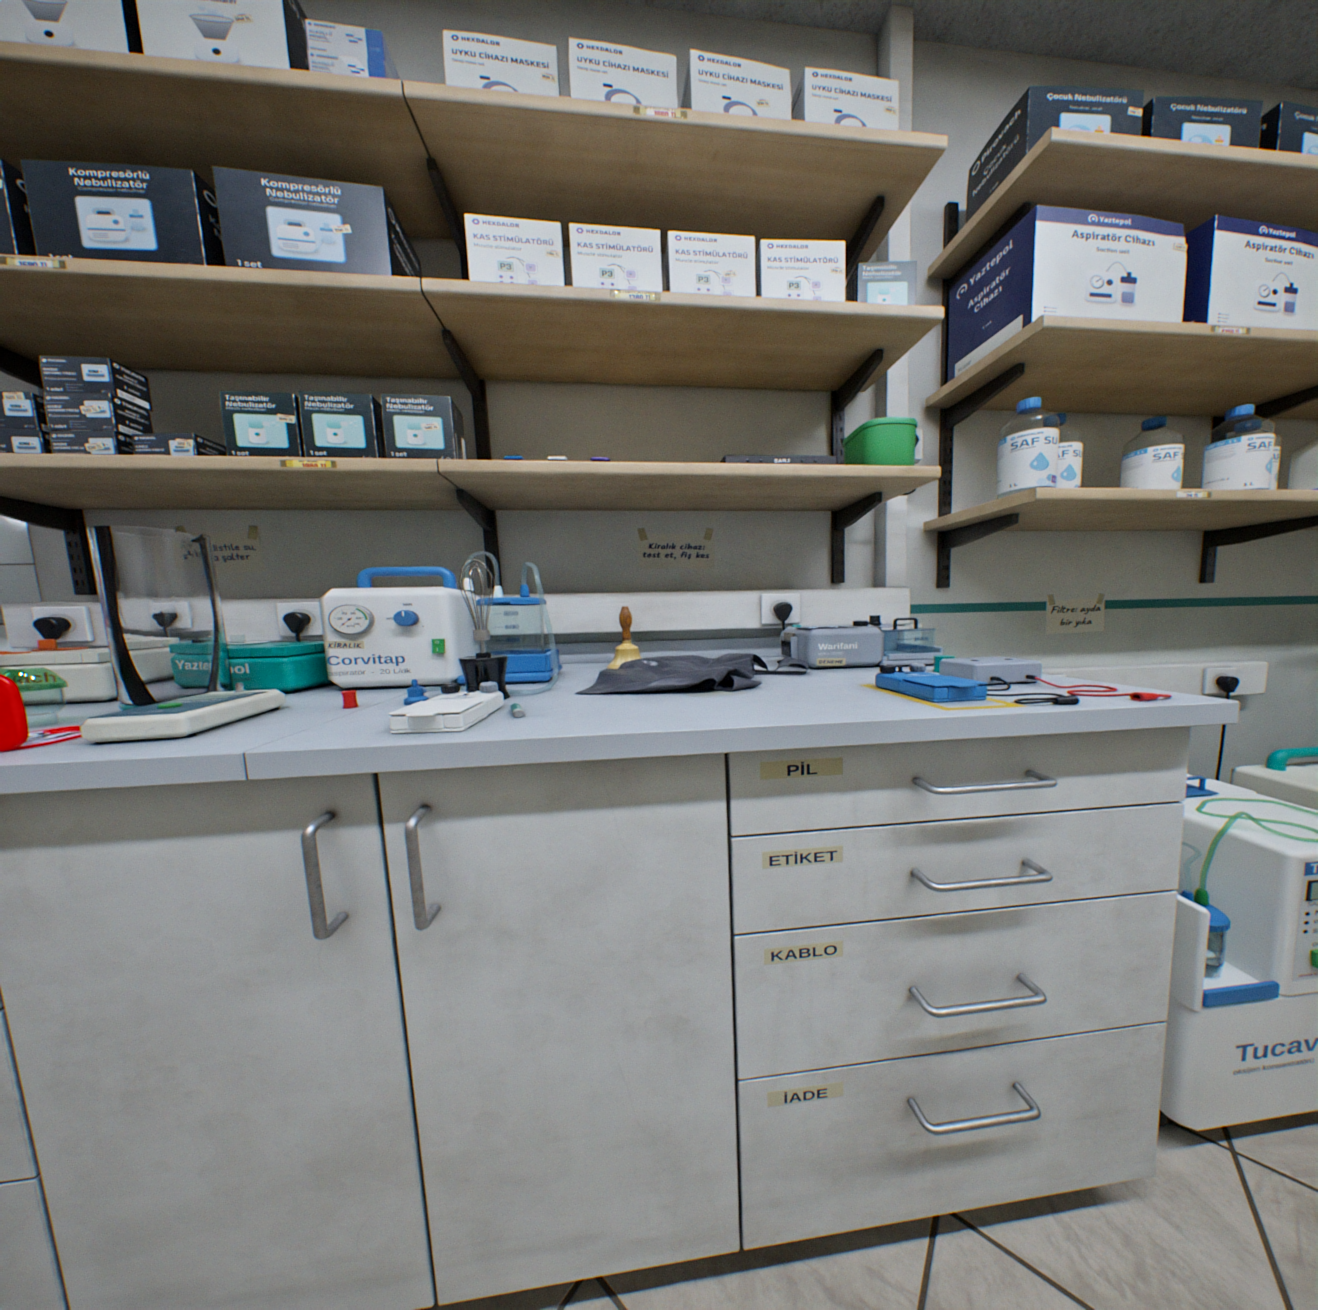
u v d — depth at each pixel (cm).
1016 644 111.1
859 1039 48.6
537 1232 46.6
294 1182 43.1
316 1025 41.8
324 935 37.9
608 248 75.6
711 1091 47.2
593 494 82.6
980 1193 52.5
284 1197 43.2
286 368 84.8
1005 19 91.5
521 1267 46.8
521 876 42.6
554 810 42.3
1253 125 80.7
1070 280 77.6
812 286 79.9
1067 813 48.7
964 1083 50.7
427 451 73.8
